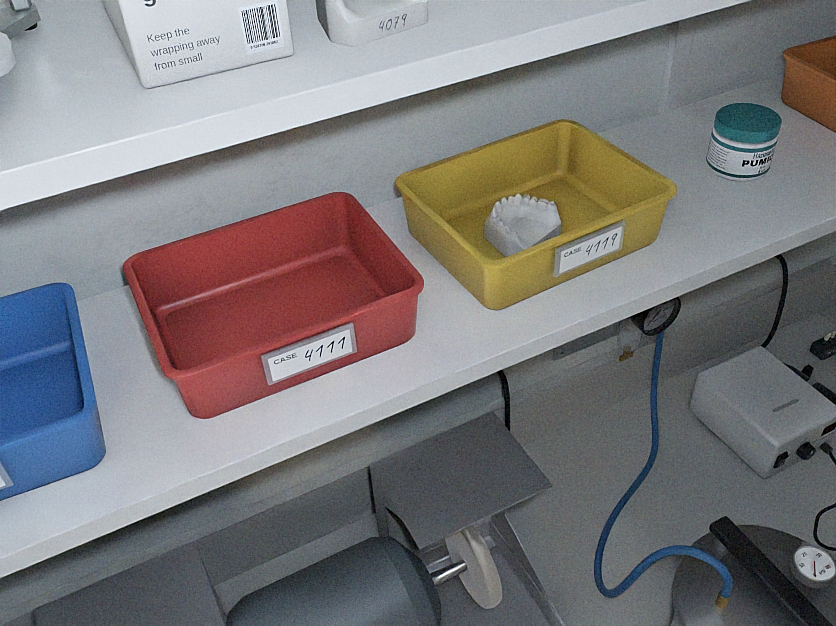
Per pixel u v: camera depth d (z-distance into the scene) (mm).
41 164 380
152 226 705
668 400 1203
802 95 865
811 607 770
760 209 751
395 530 931
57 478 546
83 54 471
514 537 962
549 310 659
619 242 673
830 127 846
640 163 712
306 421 582
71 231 673
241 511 971
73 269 694
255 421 584
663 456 1126
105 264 705
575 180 792
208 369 546
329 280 698
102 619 725
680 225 738
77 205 663
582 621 951
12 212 641
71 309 599
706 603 812
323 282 696
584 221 745
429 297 679
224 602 992
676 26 840
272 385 592
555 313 656
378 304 586
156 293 668
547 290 678
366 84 435
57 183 389
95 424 539
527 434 1141
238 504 969
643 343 1154
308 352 579
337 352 592
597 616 955
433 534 775
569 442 1153
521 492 806
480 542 816
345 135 742
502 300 650
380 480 826
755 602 807
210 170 700
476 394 1062
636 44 841
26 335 633
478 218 757
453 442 858
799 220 735
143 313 591
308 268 712
